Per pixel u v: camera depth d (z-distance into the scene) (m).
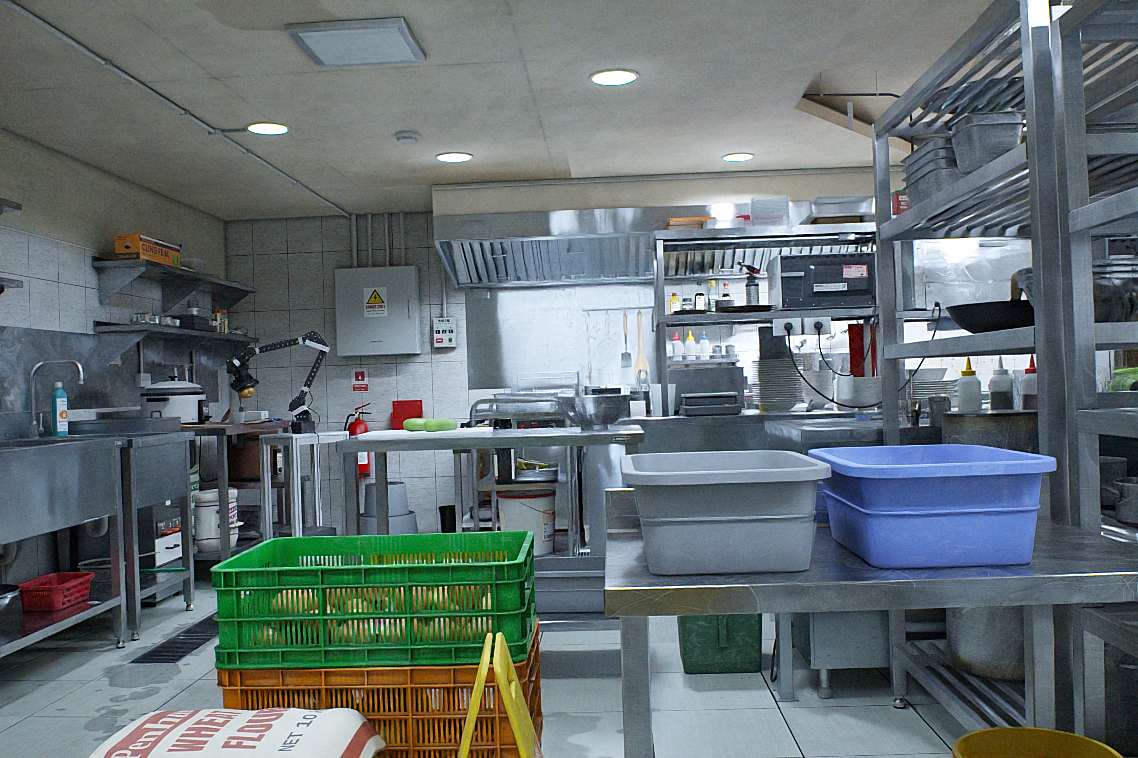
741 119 4.680
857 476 1.383
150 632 4.223
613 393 4.989
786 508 1.379
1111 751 1.494
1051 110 1.846
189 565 4.619
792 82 4.109
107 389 5.221
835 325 6.726
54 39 3.296
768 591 1.322
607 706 3.082
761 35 3.528
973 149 2.385
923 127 2.970
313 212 6.733
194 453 6.153
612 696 3.180
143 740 1.596
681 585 1.332
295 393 6.899
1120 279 1.937
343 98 4.125
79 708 3.196
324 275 6.893
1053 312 1.844
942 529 1.374
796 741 2.726
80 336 4.966
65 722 3.058
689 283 6.774
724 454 1.719
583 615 3.380
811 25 3.438
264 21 3.227
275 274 6.910
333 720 1.679
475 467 4.530
